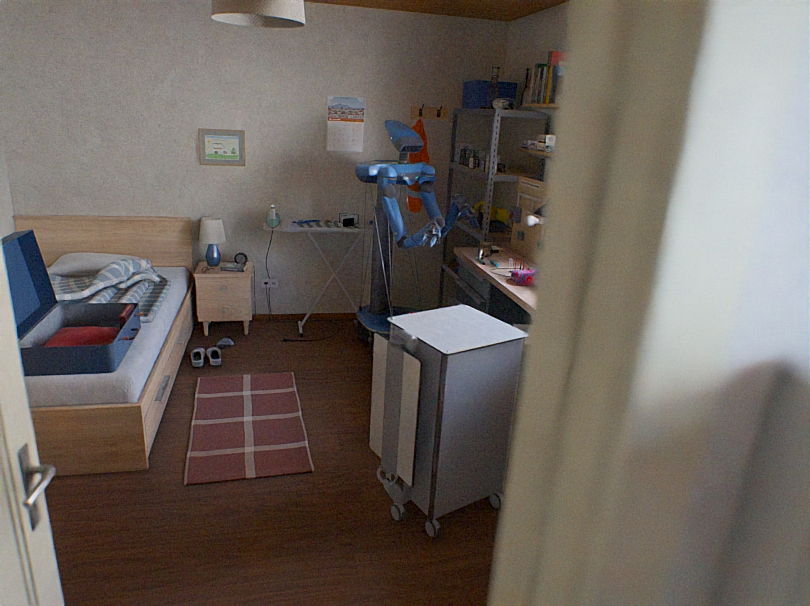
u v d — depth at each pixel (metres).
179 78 4.096
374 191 4.660
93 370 2.638
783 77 0.297
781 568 0.379
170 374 3.432
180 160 4.273
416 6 4.051
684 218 0.312
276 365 3.985
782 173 0.334
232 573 2.192
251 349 4.222
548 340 0.414
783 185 0.337
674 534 0.391
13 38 3.803
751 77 0.293
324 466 2.889
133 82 4.041
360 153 4.539
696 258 0.322
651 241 0.324
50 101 3.968
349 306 4.935
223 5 2.162
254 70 4.184
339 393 3.644
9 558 1.167
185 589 2.105
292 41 4.175
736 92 0.294
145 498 2.576
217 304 4.307
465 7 3.980
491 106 3.894
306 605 2.070
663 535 0.389
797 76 0.316
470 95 4.261
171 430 3.123
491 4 3.820
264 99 4.262
